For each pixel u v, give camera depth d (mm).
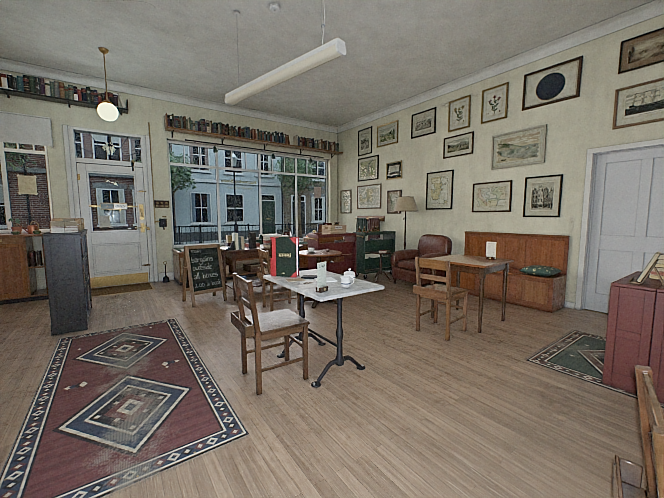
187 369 2517
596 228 3943
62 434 1772
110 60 4509
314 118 7233
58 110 4911
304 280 2555
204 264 4432
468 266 3346
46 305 4358
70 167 5040
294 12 3458
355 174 7610
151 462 1568
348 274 2469
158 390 2215
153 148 5707
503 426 1834
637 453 1623
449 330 3085
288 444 1695
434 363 2616
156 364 2604
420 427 1827
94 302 4502
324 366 2570
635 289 2118
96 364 2607
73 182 5091
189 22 3630
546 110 4245
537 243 4393
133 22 3627
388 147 6665
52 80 4843
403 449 1656
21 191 4844
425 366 2564
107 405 2042
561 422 1867
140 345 2987
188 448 1662
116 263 5533
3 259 4354
